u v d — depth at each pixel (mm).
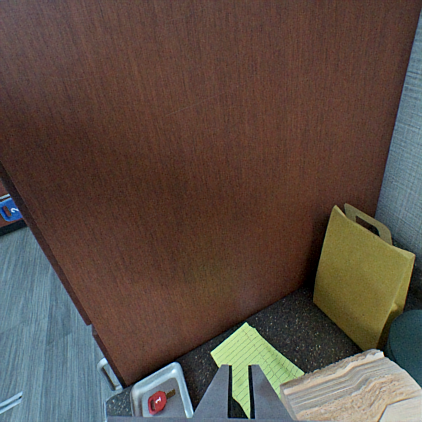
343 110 414
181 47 288
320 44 351
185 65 297
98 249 350
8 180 302
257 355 449
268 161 399
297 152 413
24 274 2117
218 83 320
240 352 457
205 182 371
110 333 419
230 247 443
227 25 296
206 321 499
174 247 397
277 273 522
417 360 364
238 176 389
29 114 260
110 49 264
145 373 493
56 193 300
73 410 1385
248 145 373
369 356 273
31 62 245
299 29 331
